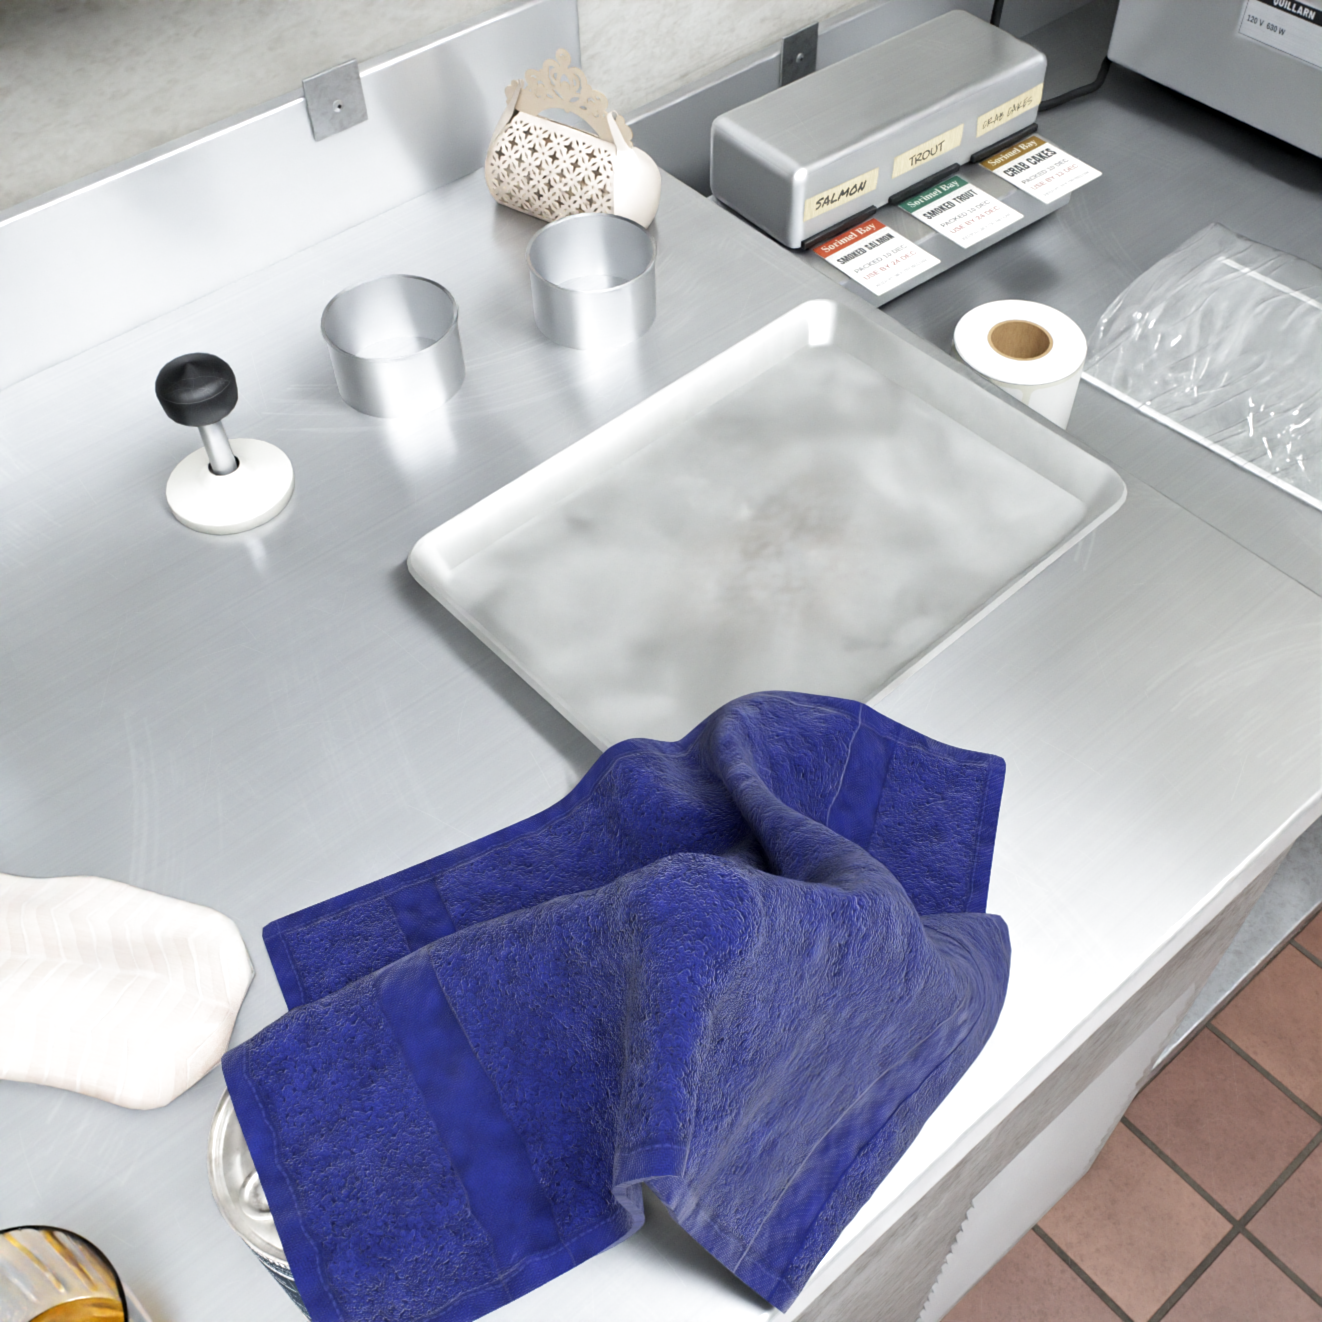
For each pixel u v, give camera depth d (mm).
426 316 888
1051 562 741
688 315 911
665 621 746
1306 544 939
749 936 439
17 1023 591
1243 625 741
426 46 934
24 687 731
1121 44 1271
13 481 827
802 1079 504
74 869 662
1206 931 847
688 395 837
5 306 849
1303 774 682
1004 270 1130
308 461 833
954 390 833
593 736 673
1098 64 1323
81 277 870
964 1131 578
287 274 946
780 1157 514
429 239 968
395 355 892
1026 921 636
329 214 962
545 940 471
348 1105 471
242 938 631
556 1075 470
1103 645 734
